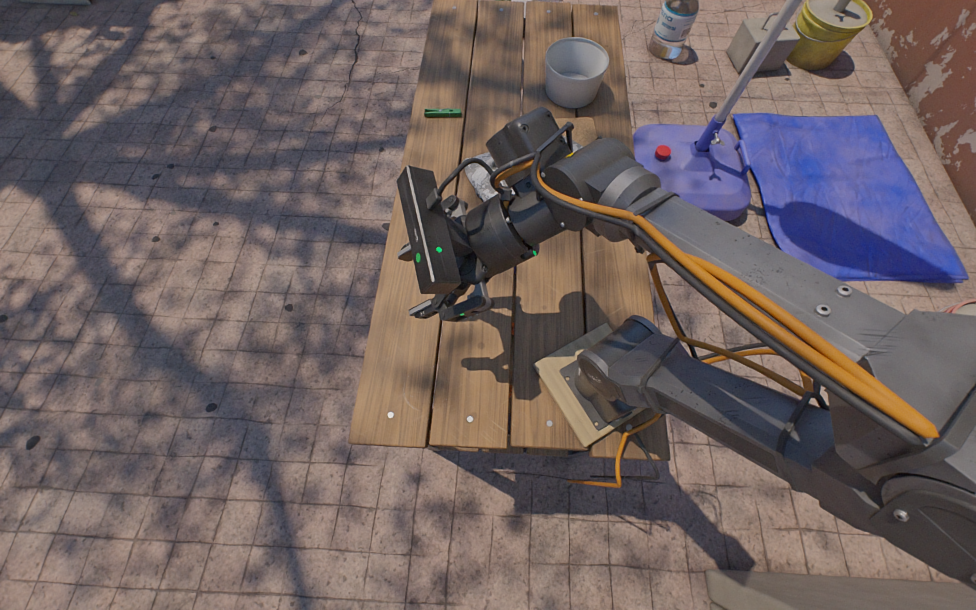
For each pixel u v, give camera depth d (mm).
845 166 1585
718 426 306
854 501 211
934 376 171
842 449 194
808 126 1672
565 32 885
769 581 918
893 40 1835
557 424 542
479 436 535
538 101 795
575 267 642
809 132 1657
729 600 911
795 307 202
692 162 1407
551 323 602
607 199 275
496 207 381
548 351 584
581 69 816
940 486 161
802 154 1608
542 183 284
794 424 262
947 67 1601
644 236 250
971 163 1501
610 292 625
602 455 527
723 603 934
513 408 550
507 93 804
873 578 1013
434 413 547
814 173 1568
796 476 260
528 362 577
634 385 376
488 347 586
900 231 1459
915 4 1742
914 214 1489
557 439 534
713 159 1424
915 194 1527
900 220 1479
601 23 900
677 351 380
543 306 613
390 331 594
